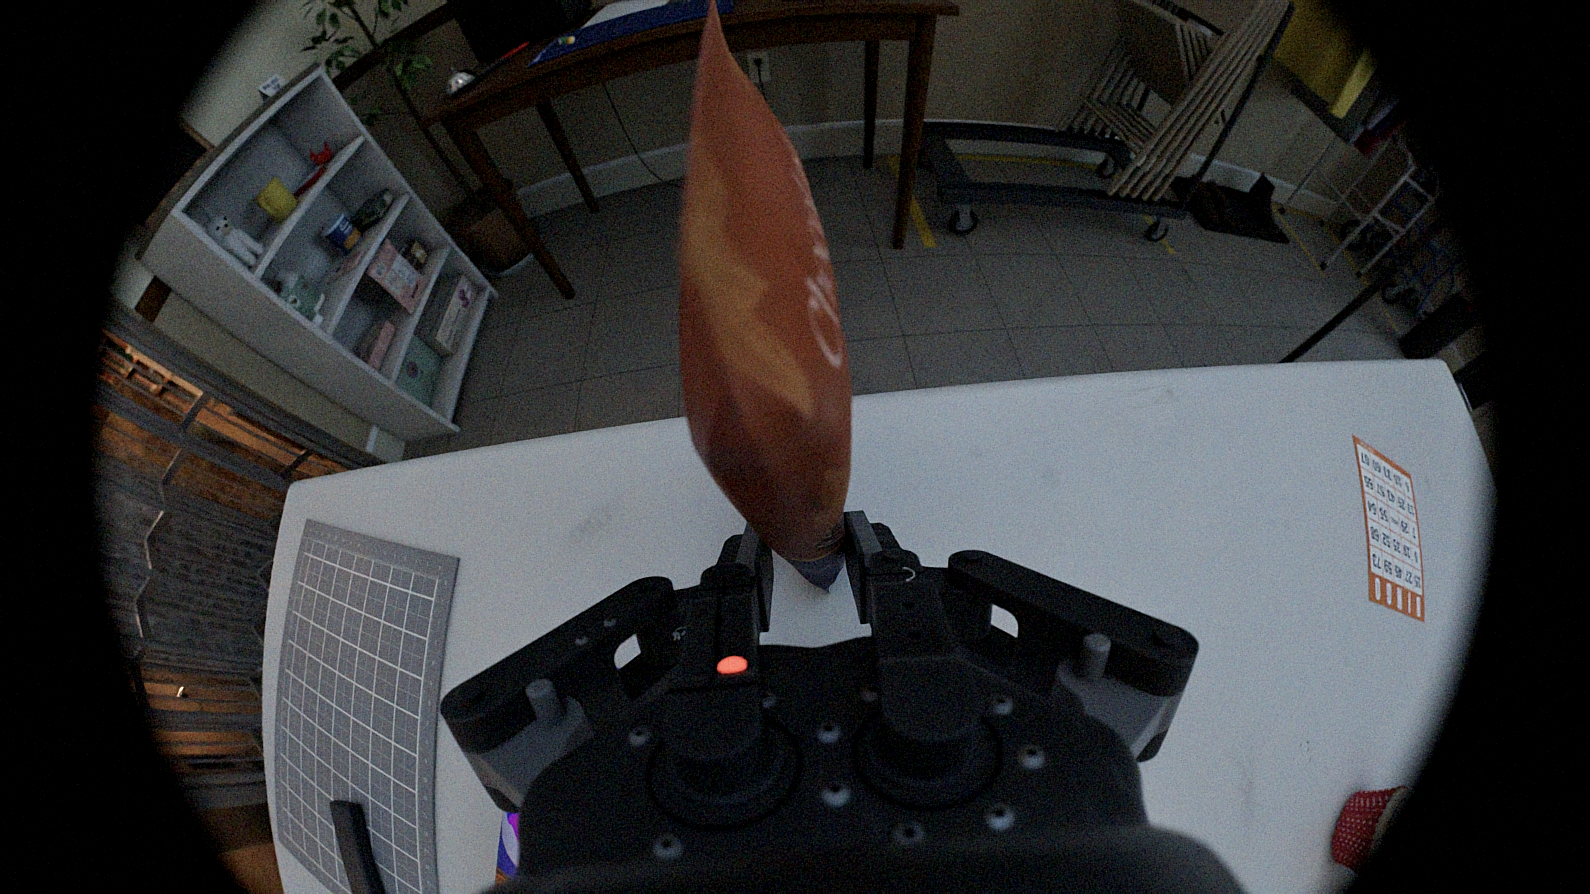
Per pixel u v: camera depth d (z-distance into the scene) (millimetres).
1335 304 1107
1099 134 1204
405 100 764
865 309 1179
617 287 1301
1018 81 1170
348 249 782
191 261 323
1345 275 1181
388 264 852
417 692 186
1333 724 124
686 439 237
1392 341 1004
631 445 239
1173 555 188
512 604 208
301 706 177
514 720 58
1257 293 1140
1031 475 213
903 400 236
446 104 621
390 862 138
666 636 95
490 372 1224
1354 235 940
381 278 833
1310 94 694
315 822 141
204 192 353
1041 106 1255
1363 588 151
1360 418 198
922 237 1281
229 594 437
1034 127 1261
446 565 216
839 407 50
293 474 953
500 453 245
